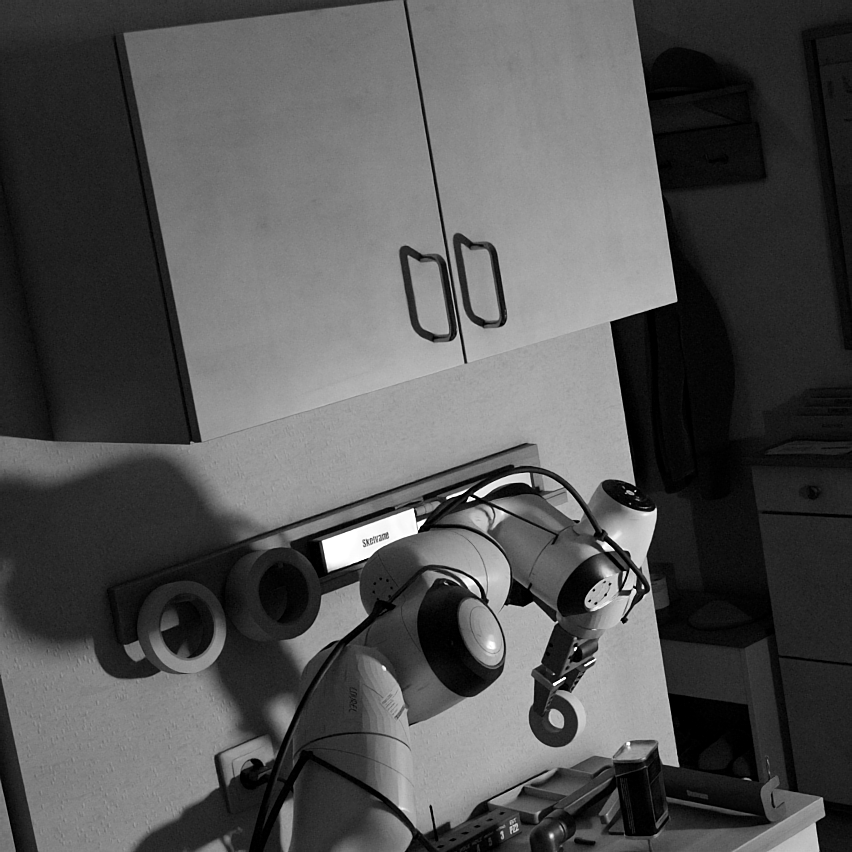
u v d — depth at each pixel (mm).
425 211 2267
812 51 4601
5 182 2220
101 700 2320
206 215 2057
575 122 2437
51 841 2274
